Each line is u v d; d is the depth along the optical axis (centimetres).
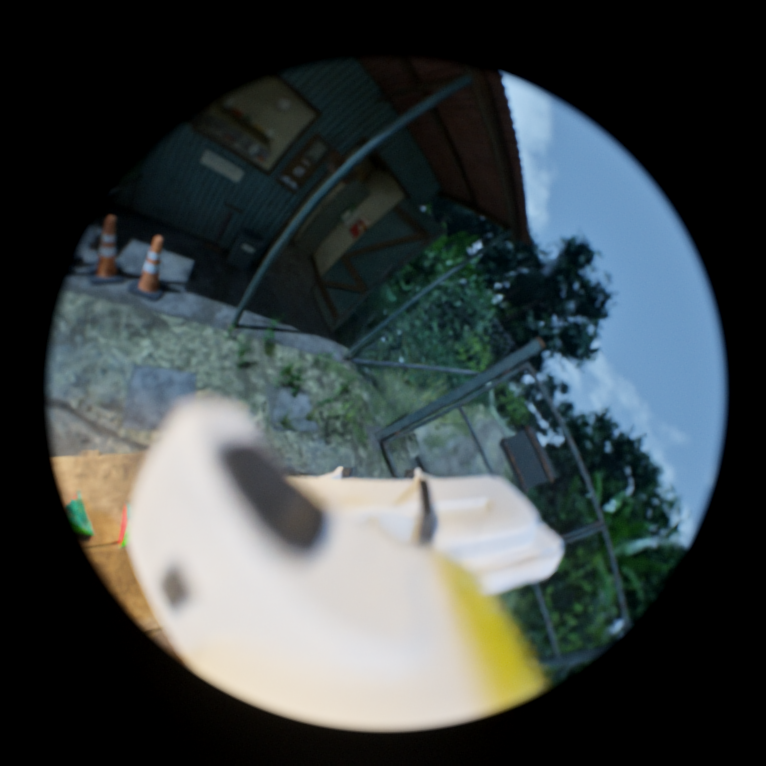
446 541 7.8
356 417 230.8
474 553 7.7
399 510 8.8
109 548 14.3
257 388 148.8
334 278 271.6
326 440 179.7
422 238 201.2
